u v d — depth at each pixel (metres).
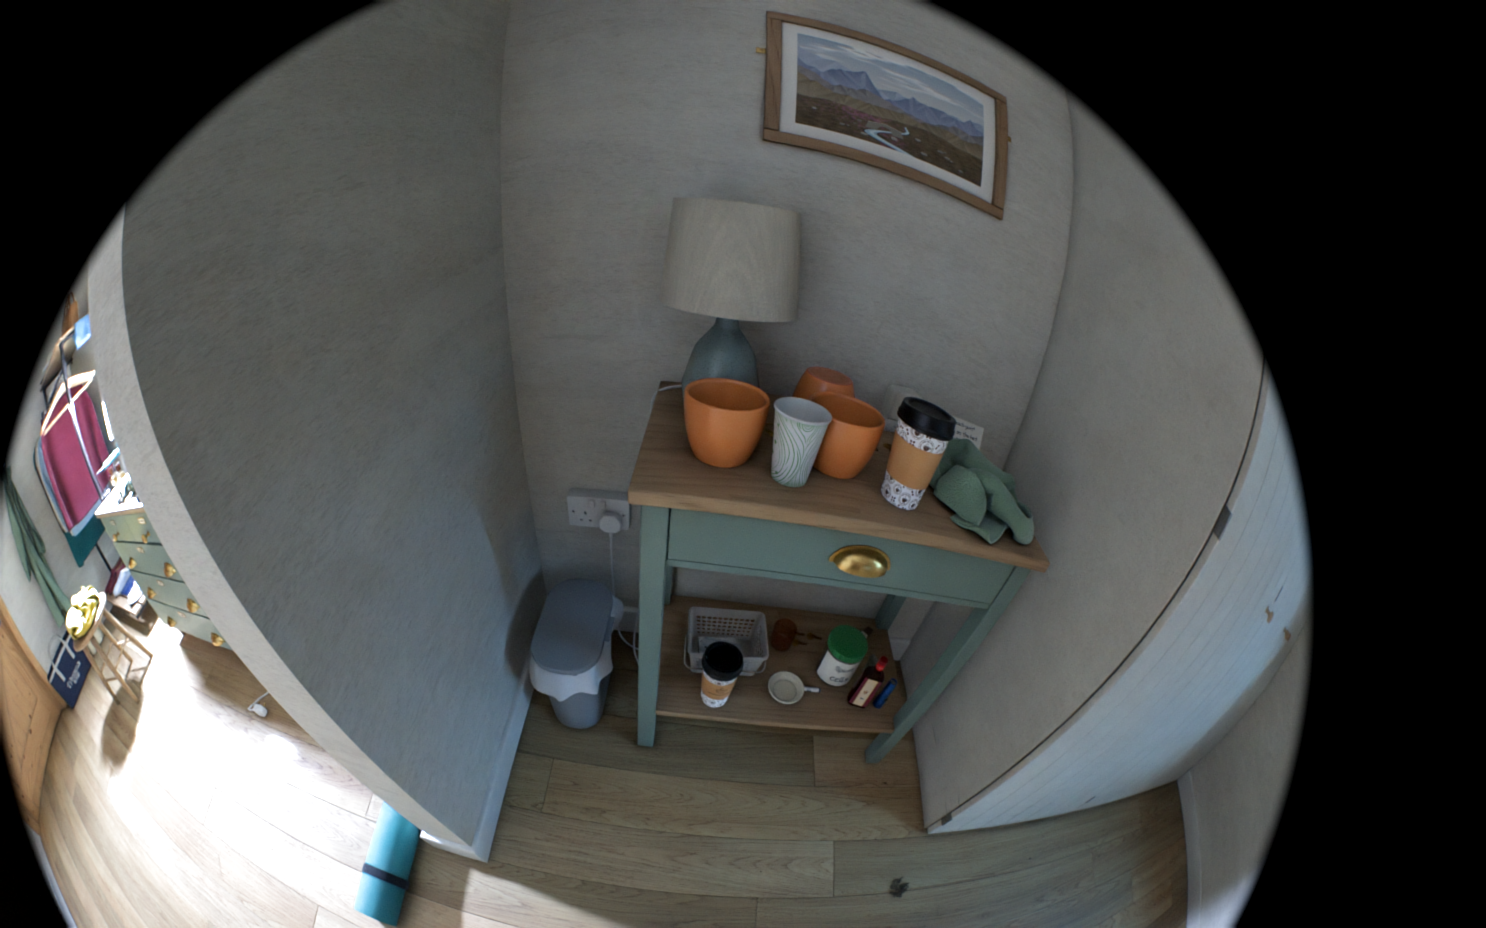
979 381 0.727
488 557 0.932
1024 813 0.922
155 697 1.101
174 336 0.152
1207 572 0.267
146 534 0.741
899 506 0.620
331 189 0.239
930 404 0.546
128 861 0.596
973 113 0.261
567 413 0.955
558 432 0.992
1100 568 0.529
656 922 0.909
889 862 0.981
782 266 0.514
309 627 0.422
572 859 1.004
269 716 1.160
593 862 1.002
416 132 0.297
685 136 0.485
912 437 0.537
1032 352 0.629
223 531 0.278
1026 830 0.976
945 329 0.670
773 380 0.842
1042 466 0.698
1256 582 0.209
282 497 0.353
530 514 1.159
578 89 0.405
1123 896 0.696
